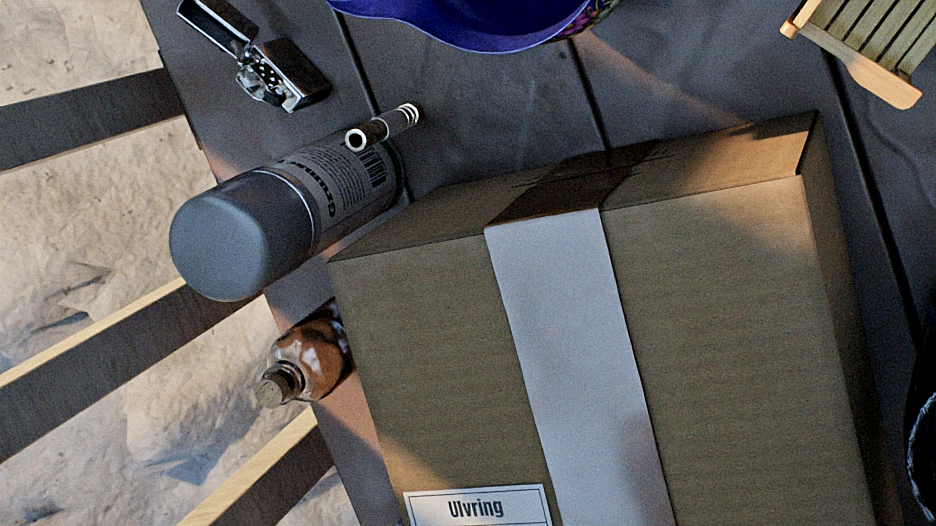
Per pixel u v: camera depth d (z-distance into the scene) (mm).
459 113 590
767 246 427
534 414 478
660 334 451
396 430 505
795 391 440
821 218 454
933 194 527
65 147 623
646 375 458
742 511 462
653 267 444
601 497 480
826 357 432
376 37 593
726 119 547
